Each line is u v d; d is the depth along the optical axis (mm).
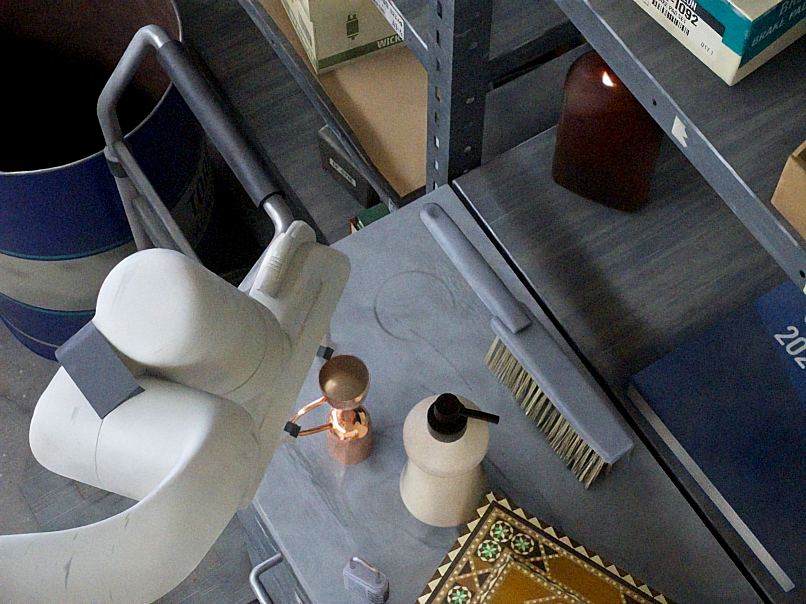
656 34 986
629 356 1326
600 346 1331
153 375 923
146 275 906
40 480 2251
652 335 1336
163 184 2033
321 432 1292
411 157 1645
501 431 1292
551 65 1534
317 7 1592
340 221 2002
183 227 2155
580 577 1159
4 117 2330
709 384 1279
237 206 2430
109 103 1651
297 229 1045
